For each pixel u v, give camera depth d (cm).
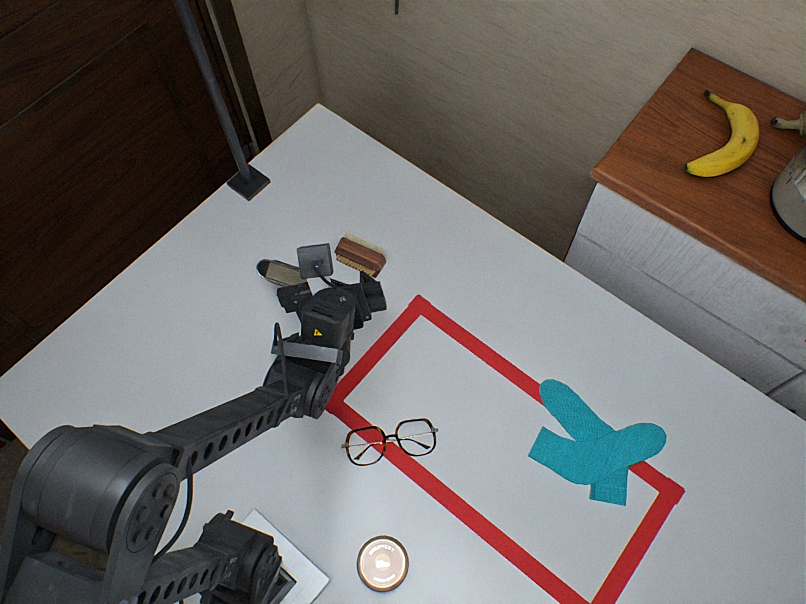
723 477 96.5
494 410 101.5
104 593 39.4
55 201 143.5
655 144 99.8
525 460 97.9
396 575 88.0
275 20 167.3
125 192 159.4
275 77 180.5
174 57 147.7
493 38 138.3
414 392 103.0
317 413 79.7
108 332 108.2
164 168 165.8
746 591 89.4
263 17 163.1
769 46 101.2
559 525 93.6
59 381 104.3
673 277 105.7
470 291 111.1
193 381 104.1
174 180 171.4
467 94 157.6
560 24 124.2
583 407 101.3
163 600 54.5
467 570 91.0
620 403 101.9
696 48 109.6
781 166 97.7
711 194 95.4
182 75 152.8
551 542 92.6
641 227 101.7
